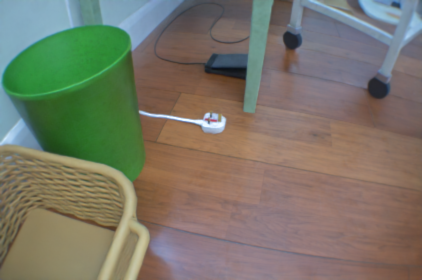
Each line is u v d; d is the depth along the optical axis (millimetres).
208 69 798
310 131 647
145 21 954
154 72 817
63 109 339
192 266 432
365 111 707
